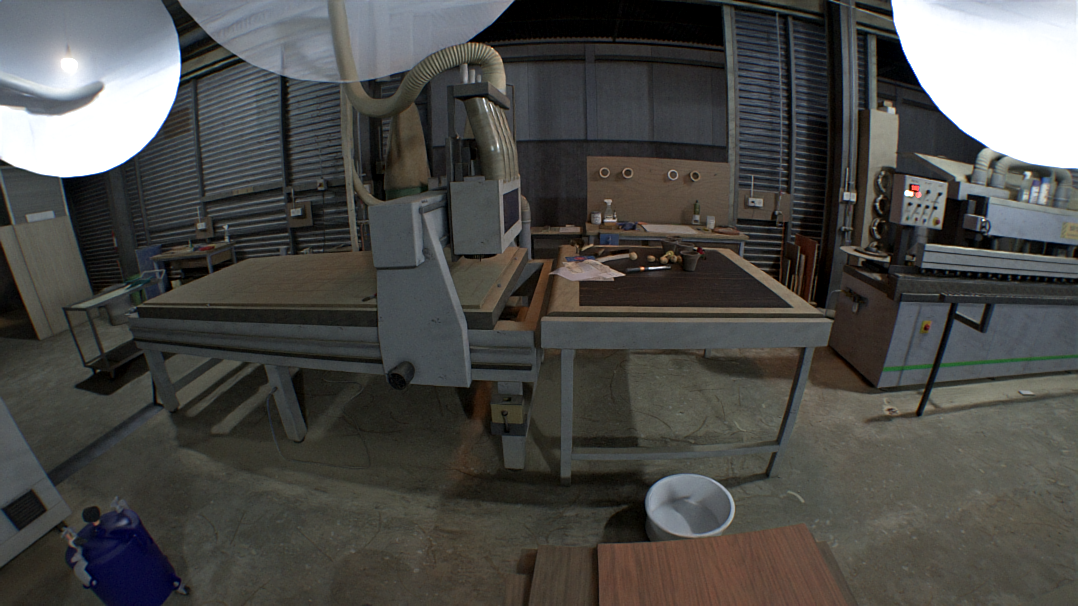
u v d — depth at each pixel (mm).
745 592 772
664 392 2763
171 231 5066
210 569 1247
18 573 938
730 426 2324
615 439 2307
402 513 1758
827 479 1748
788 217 4150
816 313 1603
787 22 3411
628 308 1726
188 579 1170
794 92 3662
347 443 2250
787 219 4159
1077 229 1831
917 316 2181
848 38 2950
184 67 3899
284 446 2160
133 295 4873
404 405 2678
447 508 1809
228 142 4507
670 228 3965
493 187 1728
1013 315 2058
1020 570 935
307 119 4355
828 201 3842
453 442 2311
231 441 2136
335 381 2943
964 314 2122
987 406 1999
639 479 1971
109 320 4355
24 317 4621
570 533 1660
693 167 4082
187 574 1191
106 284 5613
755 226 4318
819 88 3657
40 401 2222
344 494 1841
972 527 1195
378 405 2668
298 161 4549
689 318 1648
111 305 4021
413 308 1673
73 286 4110
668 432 2332
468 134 3664
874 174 3241
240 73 4171
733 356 3207
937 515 1322
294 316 1887
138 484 1615
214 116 4393
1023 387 2118
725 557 888
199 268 5225
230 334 1969
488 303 1878
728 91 3777
